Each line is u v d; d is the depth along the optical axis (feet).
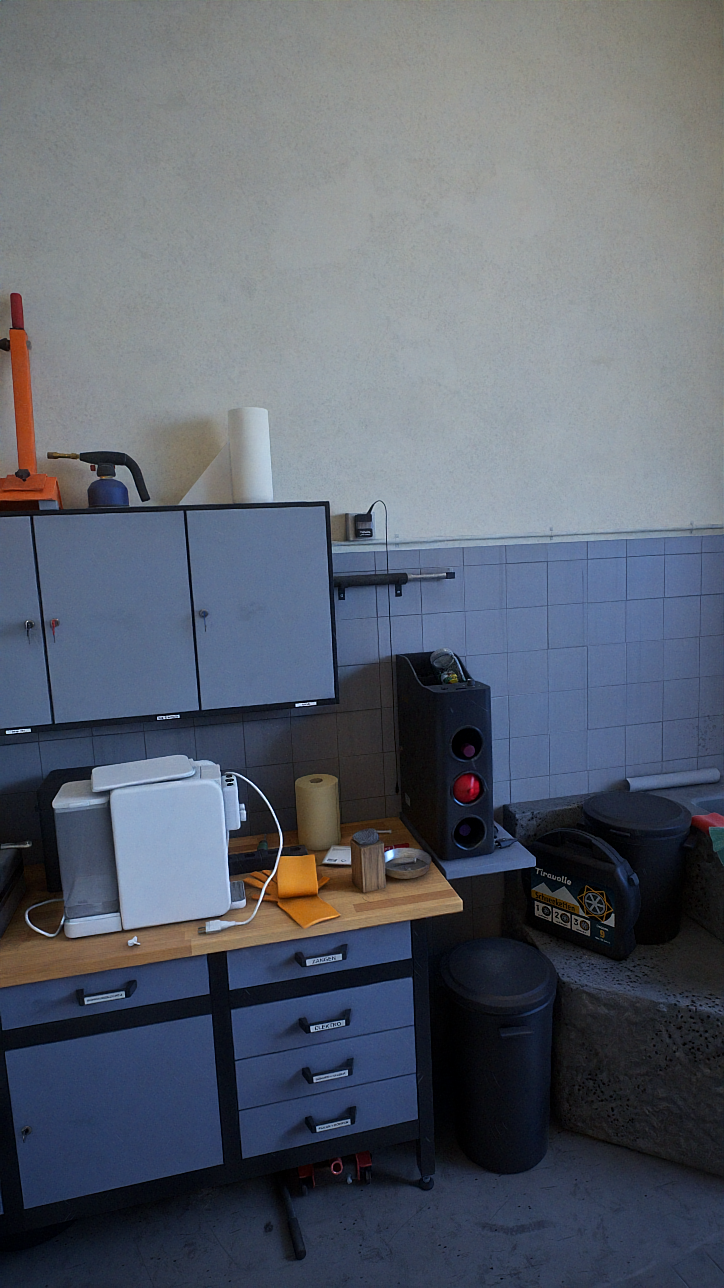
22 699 6.178
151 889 5.557
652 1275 5.420
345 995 5.805
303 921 5.563
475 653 7.749
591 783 8.272
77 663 6.243
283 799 7.466
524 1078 6.188
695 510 8.170
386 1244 5.759
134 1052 5.467
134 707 6.398
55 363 6.507
